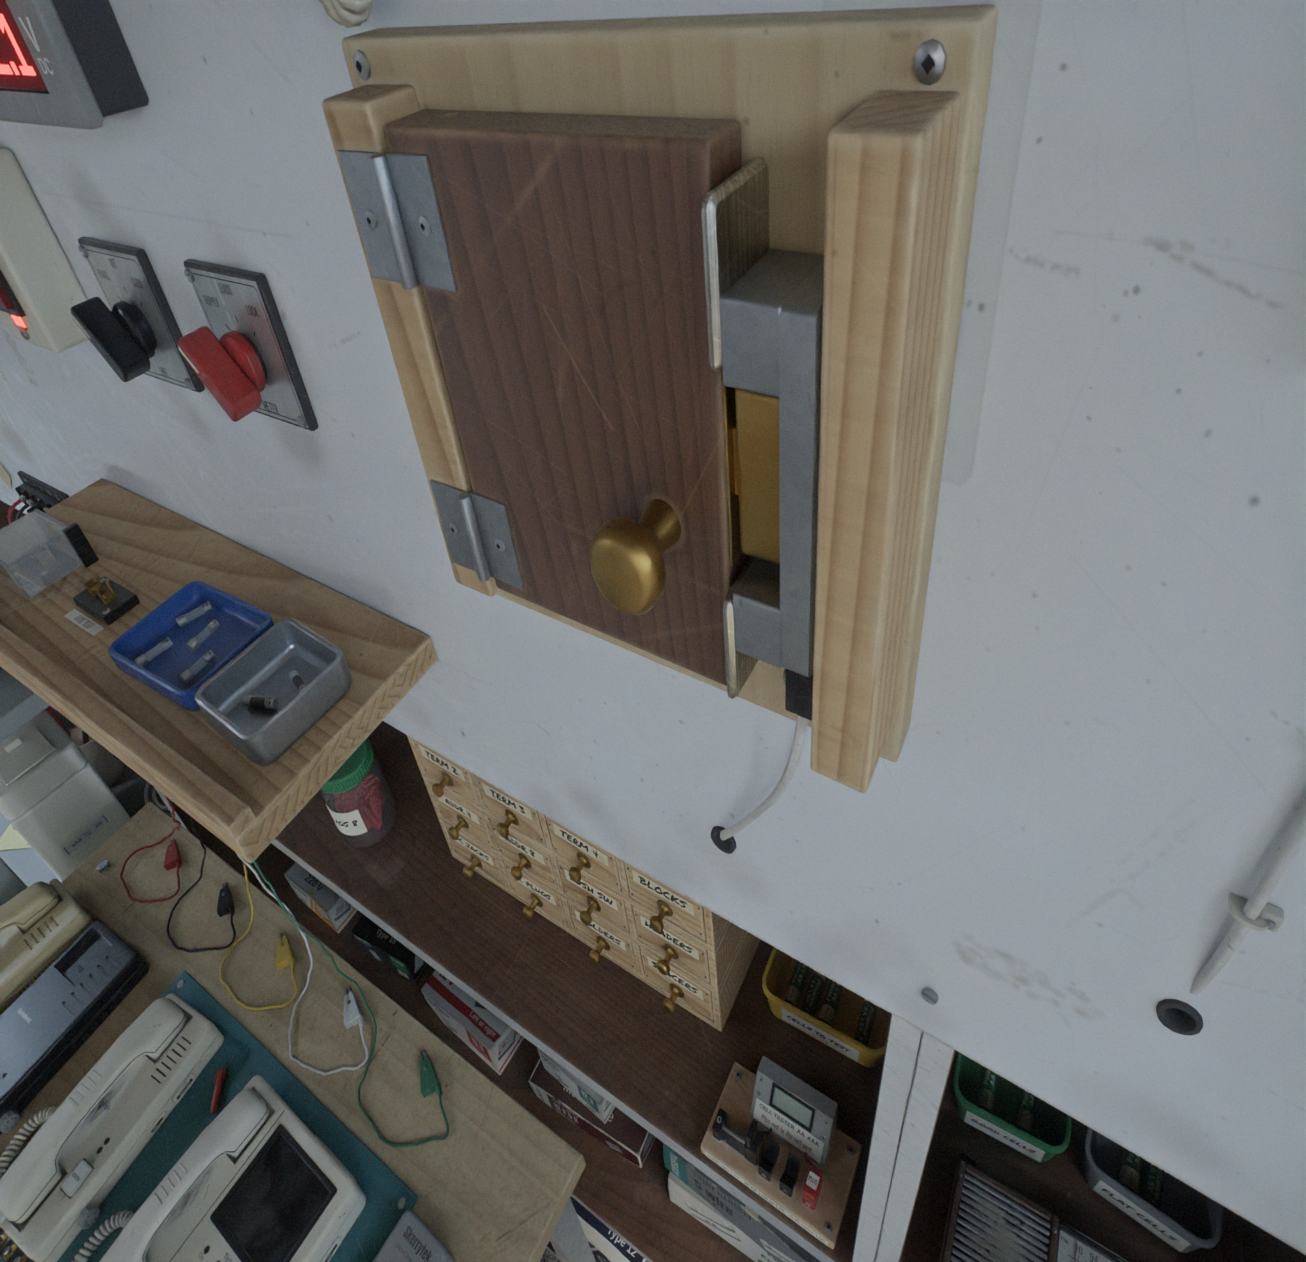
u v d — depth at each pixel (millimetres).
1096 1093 321
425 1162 807
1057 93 161
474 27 220
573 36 194
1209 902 242
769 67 172
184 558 519
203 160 333
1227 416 174
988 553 224
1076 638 222
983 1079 663
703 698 331
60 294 450
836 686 214
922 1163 438
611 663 356
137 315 419
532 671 398
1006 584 225
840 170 145
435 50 218
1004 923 299
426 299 244
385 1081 867
